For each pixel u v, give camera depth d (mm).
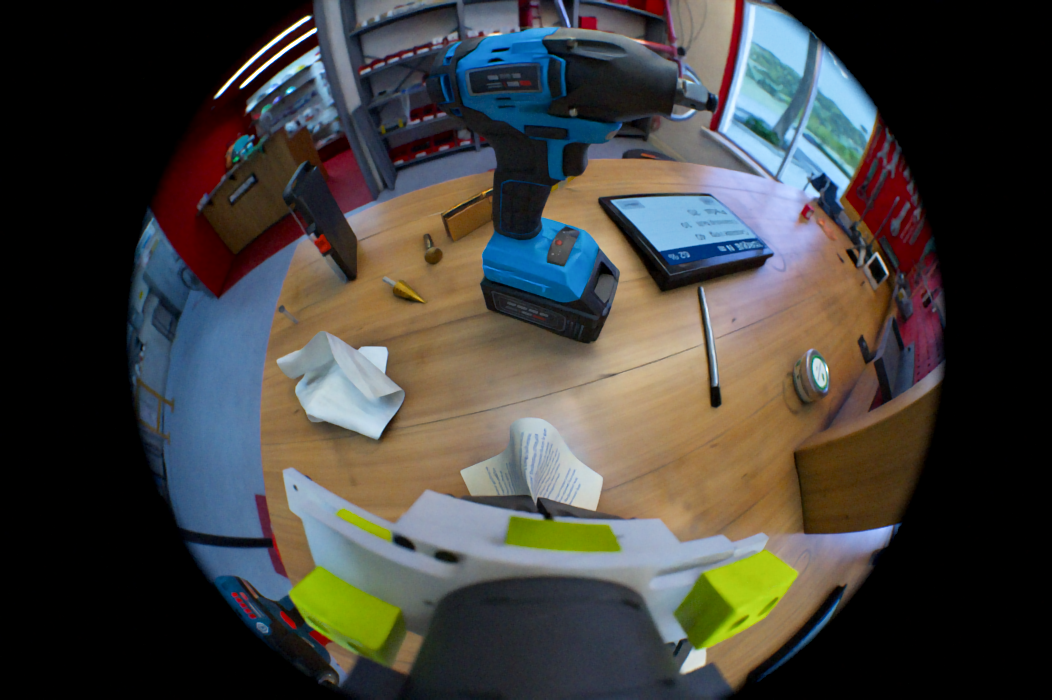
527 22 686
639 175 420
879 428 68
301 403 216
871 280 343
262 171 1310
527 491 138
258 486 791
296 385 246
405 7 627
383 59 1023
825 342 262
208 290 1436
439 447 225
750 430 219
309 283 321
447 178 1903
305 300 306
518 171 147
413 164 2105
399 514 192
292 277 332
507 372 257
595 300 223
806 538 133
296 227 1853
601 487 196
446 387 251
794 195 500
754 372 249
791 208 446
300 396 222
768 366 251
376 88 1338
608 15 1045
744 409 230
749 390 240
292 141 1364
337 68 731
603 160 442
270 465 193
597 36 59
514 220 187
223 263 1595
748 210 401
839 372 236
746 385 243
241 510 651
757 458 204
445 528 60
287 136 1247
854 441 101
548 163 136
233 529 523
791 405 225
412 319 285
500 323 281
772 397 233
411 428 232
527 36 65
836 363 243
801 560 116
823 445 148
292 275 335
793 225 404
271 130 1622
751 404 232
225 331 1313
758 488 187
